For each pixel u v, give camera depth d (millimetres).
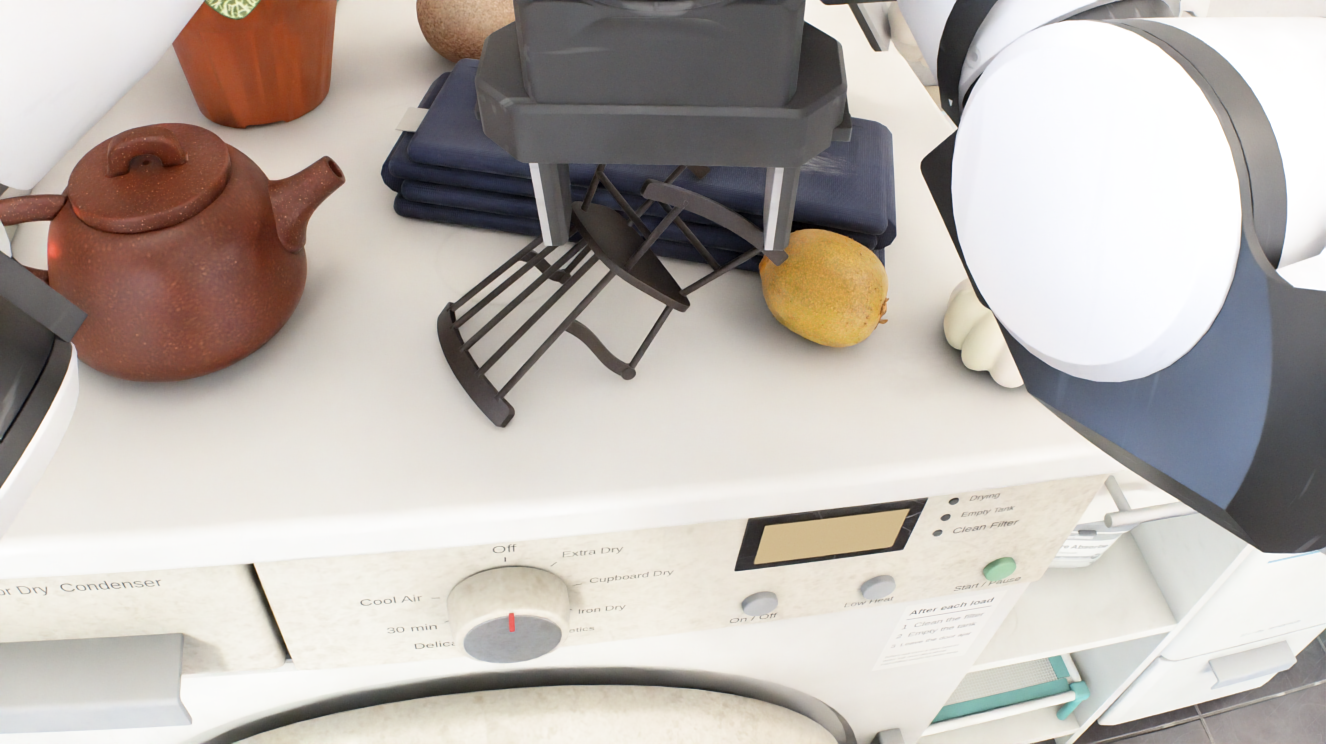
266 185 403
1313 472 185
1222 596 1107
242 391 404
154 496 365
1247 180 178
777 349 449
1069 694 1265
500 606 412
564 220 386
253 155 511
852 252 431
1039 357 231
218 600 407
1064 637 1086
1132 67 185
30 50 156
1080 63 195
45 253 448
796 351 449
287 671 467
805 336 442
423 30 552
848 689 601
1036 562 519
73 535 349
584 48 301
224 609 412
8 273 155
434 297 451
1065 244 211
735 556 453
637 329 449
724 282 476
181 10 180
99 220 355
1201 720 1414
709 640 517
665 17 282
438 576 421
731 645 526
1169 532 1120
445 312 433
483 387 403
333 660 458
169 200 363
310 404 403
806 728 592
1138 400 210
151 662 408
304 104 533
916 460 414
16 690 390
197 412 394
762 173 462
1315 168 190
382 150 522
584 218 410
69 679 397
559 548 422
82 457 373
